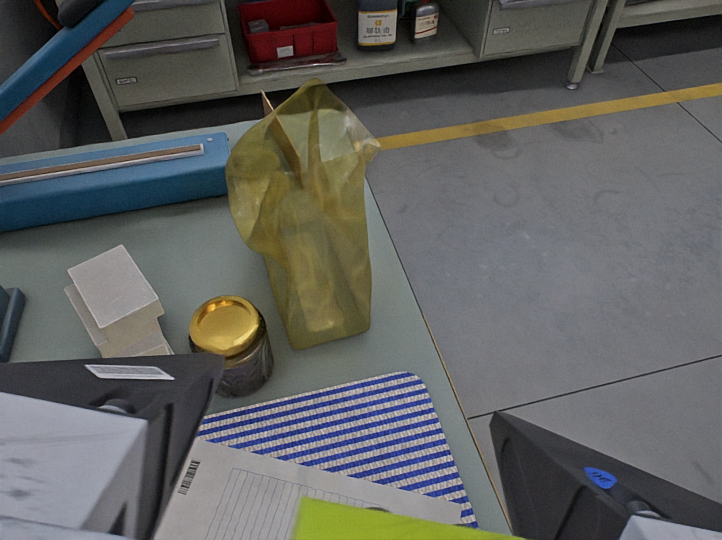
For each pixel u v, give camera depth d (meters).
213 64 1.947
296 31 2.102
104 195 0.745
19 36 1.811
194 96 2.022
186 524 0.509
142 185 0.748
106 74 1.880
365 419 0.576
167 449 0.098
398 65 2.197
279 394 0.599
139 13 1.761
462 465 0.548
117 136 2.044
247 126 0.914
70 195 0.731
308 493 0.527
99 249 0.737
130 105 1.987
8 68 1.667
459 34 2.313
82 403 0.084
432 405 0.586
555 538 0.104
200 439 0.562
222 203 0.794
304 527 0.054
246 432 0.567
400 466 0.544
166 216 0.777
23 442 0.070
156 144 0.790
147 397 0.099
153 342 0.556
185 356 0.133
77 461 0.069
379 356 0.629
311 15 2.332
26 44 1.862
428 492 0.528
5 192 0.725
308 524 0.054
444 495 0.526
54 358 0.629
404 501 0.521
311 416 0.578
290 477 0.537
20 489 0.064
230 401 0.594
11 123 0.674
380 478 0.536
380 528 0.055
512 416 0.146
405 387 0.599
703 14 2.426
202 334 0.548
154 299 0.529
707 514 0.097
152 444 0.085
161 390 0.100
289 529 0.506
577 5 2.133
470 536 0.057
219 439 0.562
